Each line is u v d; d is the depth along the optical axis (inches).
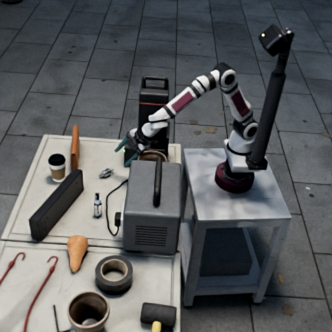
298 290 89.72
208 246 84.14
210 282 82.62
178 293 53.56
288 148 127.28
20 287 52.70
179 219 53.40
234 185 73.18
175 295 53.31
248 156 69.81
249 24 198.10
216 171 75.57
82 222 61.35
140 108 64.71
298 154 125.38
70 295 52.32
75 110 134.91
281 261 95.20
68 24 184.43
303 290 89.80
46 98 139.07
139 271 55.65
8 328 48.61
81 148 74.10
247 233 93.36
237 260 82.02
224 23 196.99
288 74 163.07
